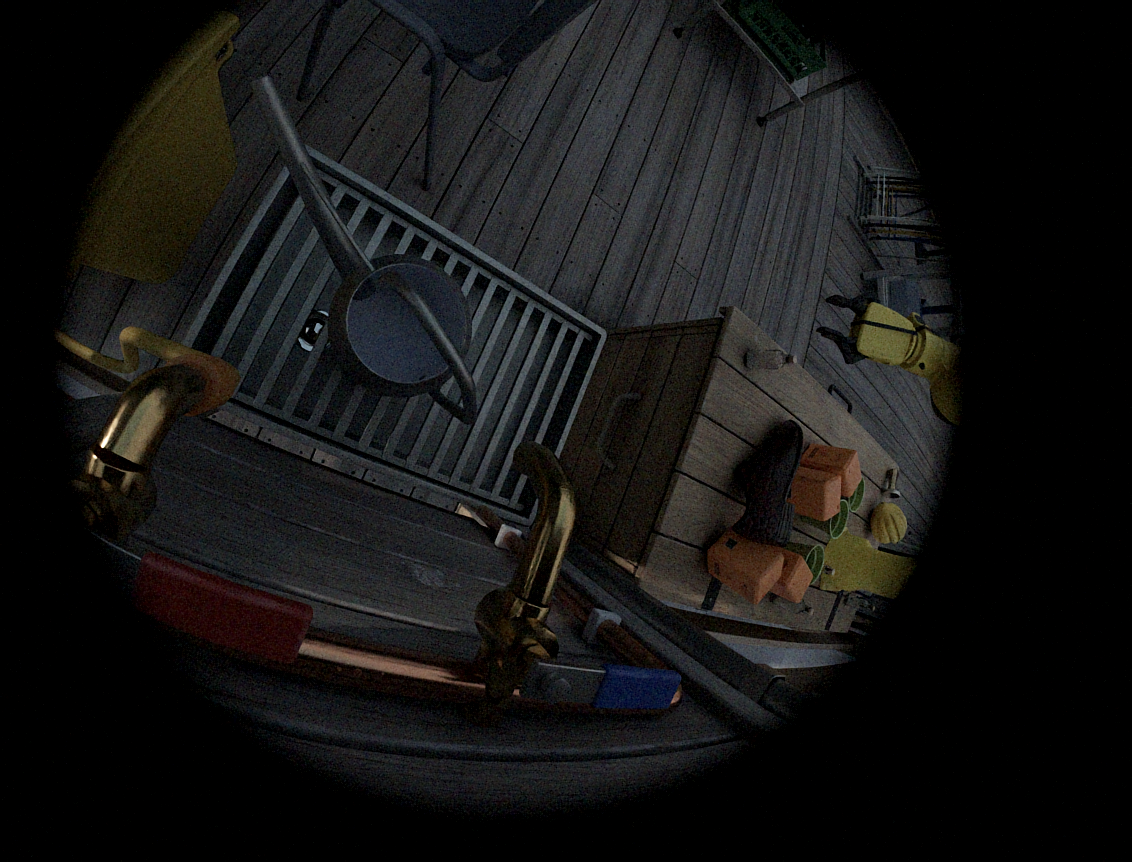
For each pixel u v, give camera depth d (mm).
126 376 838
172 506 248
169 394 147
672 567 725
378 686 166
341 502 438
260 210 520
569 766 173
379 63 1072
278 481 406
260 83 338
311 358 570
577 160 1342
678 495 727
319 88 1008
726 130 1669
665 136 1513
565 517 210
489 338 681
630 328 1091
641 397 942
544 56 1291
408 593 300
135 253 652
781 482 724
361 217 596
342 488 491
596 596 450
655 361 955
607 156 1406
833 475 783
